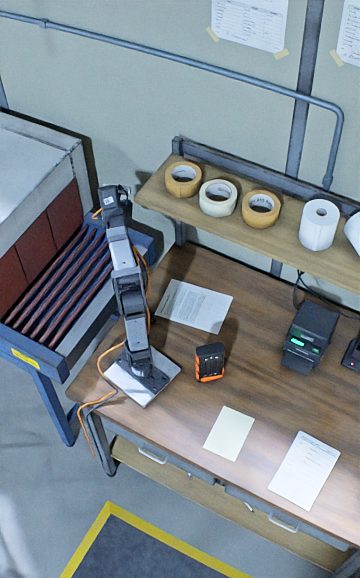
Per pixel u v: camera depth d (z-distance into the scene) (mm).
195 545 2492
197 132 1954
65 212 2250
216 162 1925
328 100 1600
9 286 2112
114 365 2035
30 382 2974
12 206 1973
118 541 2504
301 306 2001
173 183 1823
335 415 1916
